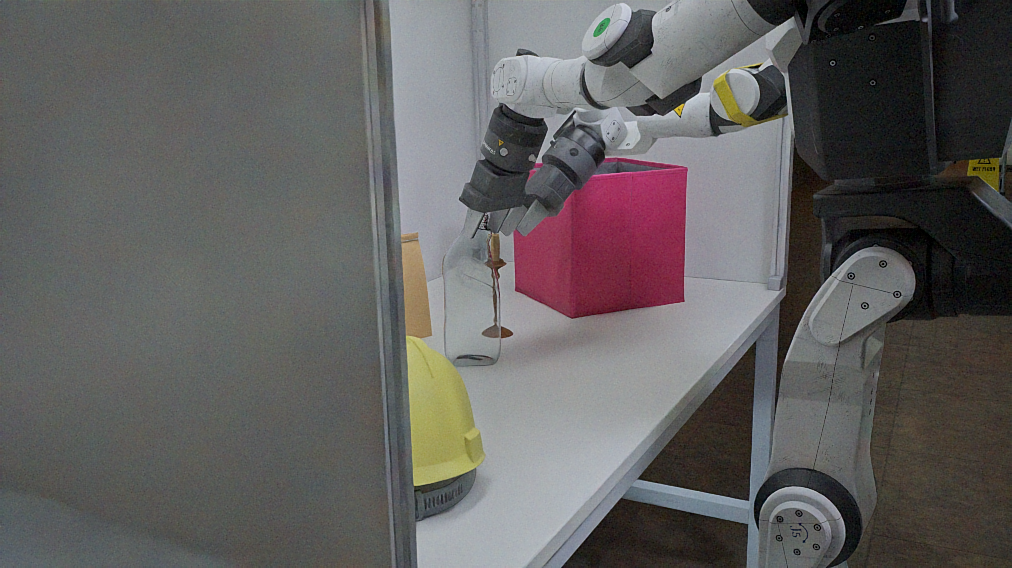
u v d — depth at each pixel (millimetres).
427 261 2124
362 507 691
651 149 2096
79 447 839
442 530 982
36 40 746
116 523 838
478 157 2276
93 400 815
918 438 3037
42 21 738
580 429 1246
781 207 1965
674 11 1021
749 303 1876
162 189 716
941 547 2358
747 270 2053
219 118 673
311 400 691
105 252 764
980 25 981
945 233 1073
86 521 859
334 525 709
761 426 2066
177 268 728
